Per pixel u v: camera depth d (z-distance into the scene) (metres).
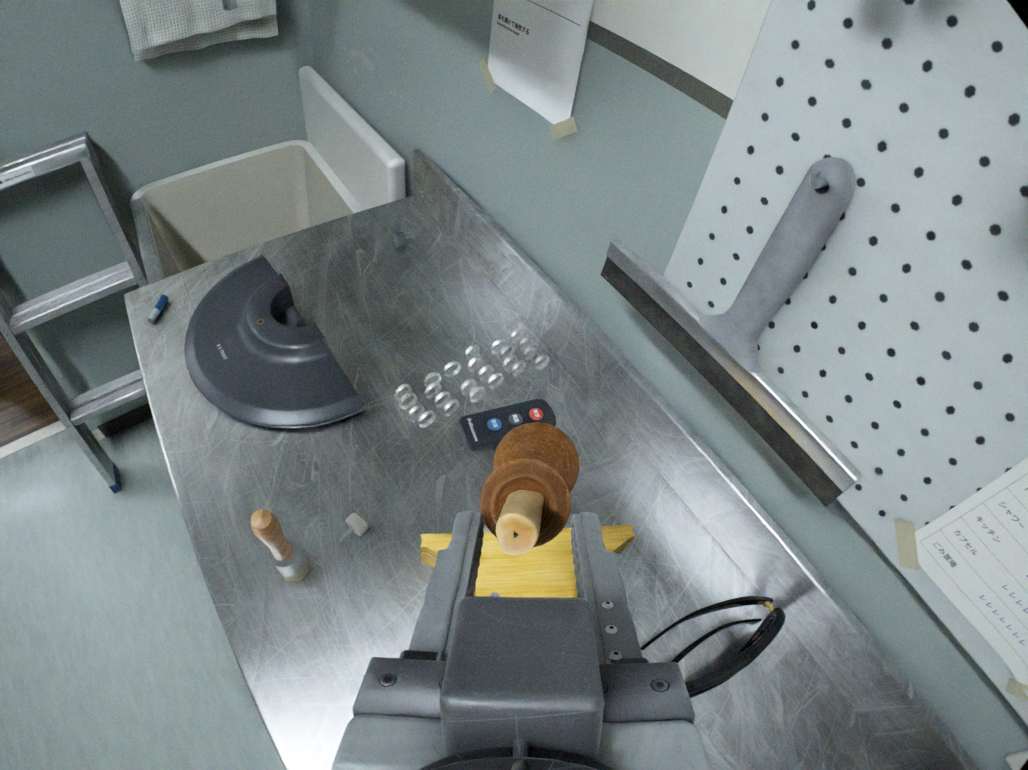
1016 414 0.244
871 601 0.411
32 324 0.949
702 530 0.542
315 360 0.589
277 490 0.521
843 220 0.296
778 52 0.282
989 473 0.267
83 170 0.919
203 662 1.125
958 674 0.350
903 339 0.291
